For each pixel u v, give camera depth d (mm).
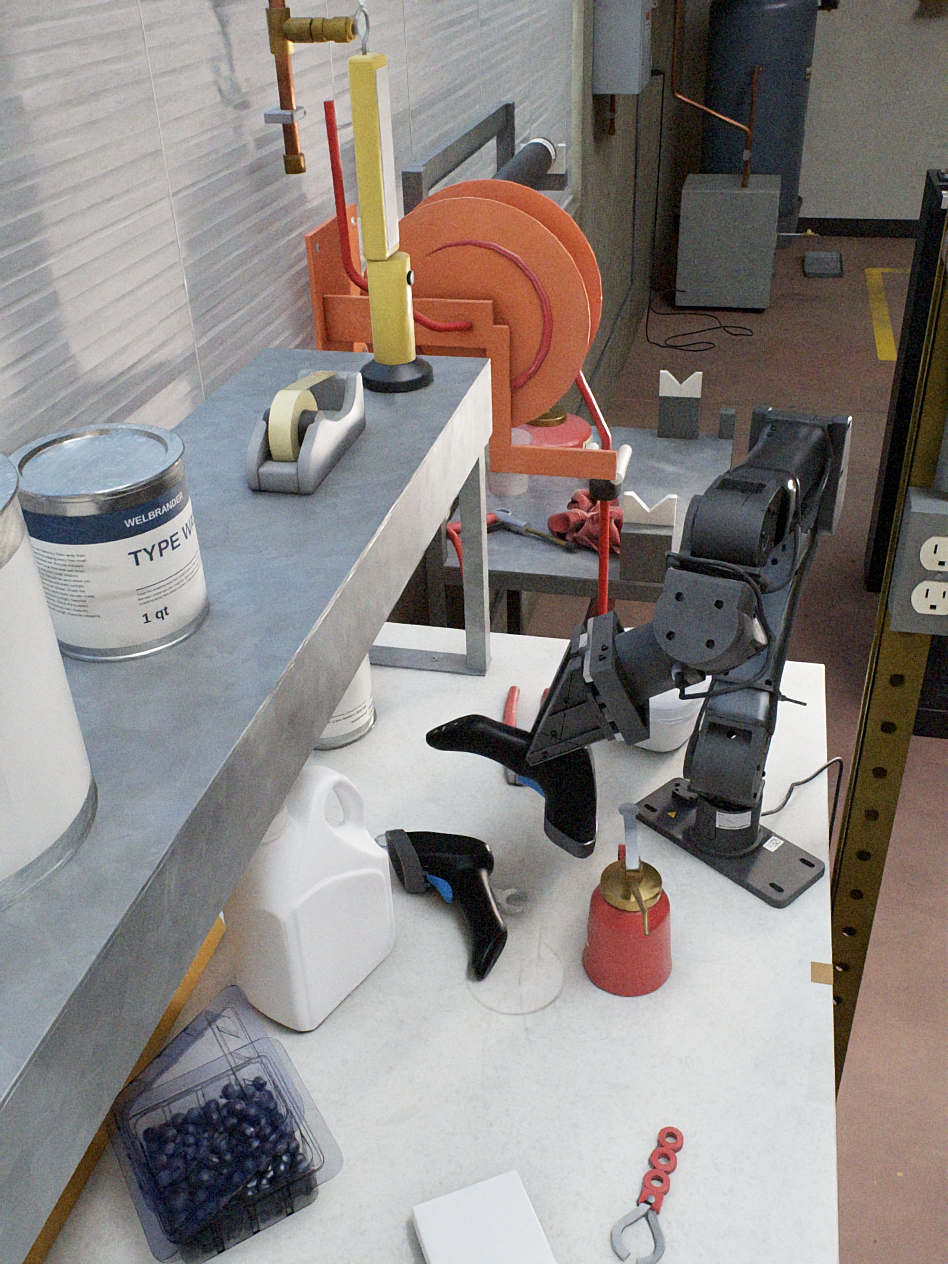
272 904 907
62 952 556
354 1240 835
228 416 1130
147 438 782
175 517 751
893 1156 1884
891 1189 1837
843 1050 1272
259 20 1336
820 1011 990
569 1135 900
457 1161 884
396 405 1139
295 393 974
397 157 1848
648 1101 922
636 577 1856
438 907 1107
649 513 1826
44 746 577
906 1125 1930
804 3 5470
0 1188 493
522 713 1364
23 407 964
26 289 953
